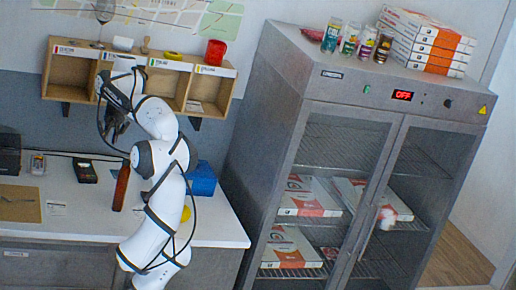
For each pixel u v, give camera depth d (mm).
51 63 2616
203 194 2802
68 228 2308
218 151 3110
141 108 2057
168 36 2756
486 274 4746
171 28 2729
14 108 2669
